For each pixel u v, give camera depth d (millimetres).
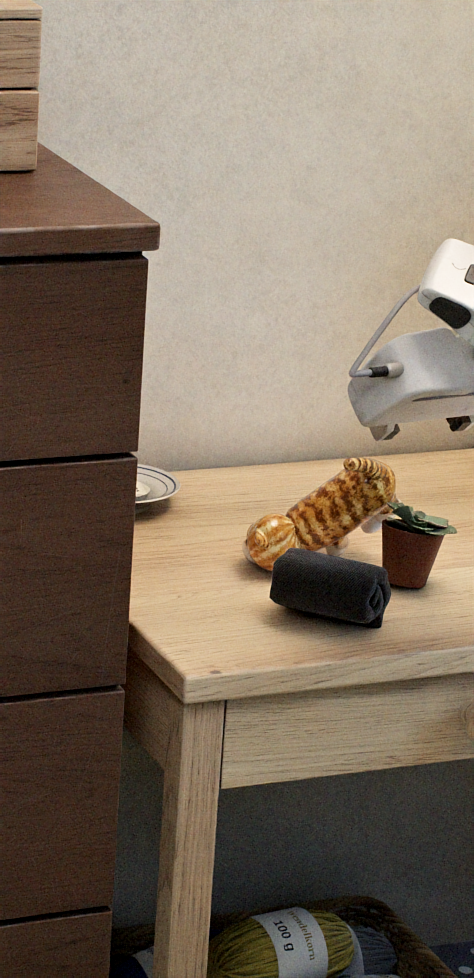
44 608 2185
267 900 2907
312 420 2750
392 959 2836
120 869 2825
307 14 2612
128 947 2806
